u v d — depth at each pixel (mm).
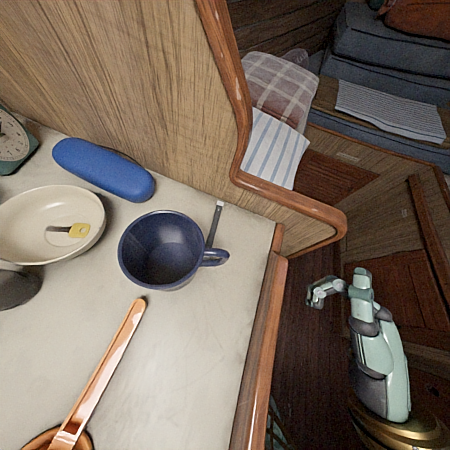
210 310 213
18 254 191
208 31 123
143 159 278
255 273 244
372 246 1032
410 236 873
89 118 245
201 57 139
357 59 976
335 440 846
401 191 1013
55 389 165
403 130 876
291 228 292
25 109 283
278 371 914
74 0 145
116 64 169
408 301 771
